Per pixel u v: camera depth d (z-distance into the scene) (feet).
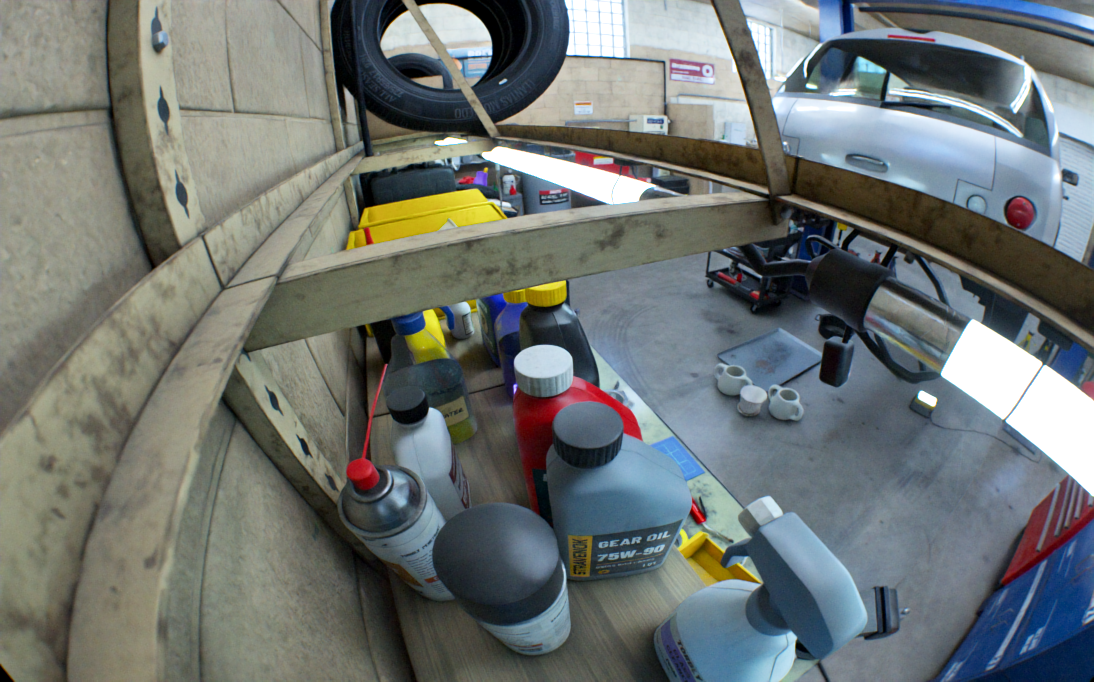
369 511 0.697
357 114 5.159
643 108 17.141
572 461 0.720
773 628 0.402
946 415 6.735
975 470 5.065
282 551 0.584
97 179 0.288
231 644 0.280
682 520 0.849
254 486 0.601
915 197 0.643
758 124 0.811
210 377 0.341
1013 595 1.822
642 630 0.870
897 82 14.786
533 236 0.768
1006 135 2.198
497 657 0.809
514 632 0.567
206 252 0.523
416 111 3.173
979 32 6.579
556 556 0.531
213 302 0.527
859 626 0.296
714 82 17.601
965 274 0.502
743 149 1.116
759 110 0.791
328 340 1.600
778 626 0.397
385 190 3.663
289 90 1.428
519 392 0.999
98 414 0.207
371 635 0.738
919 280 13.613
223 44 0.668
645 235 0.867
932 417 6.818
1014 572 2.236
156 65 0.324
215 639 0.259
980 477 4.853
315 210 1.090
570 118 16.225
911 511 4.894
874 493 5.538
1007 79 2.696
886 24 10.461
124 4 0.202
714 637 0.518
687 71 16.790
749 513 0.510
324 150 2.301
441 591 0.917
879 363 8.994
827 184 0.875
